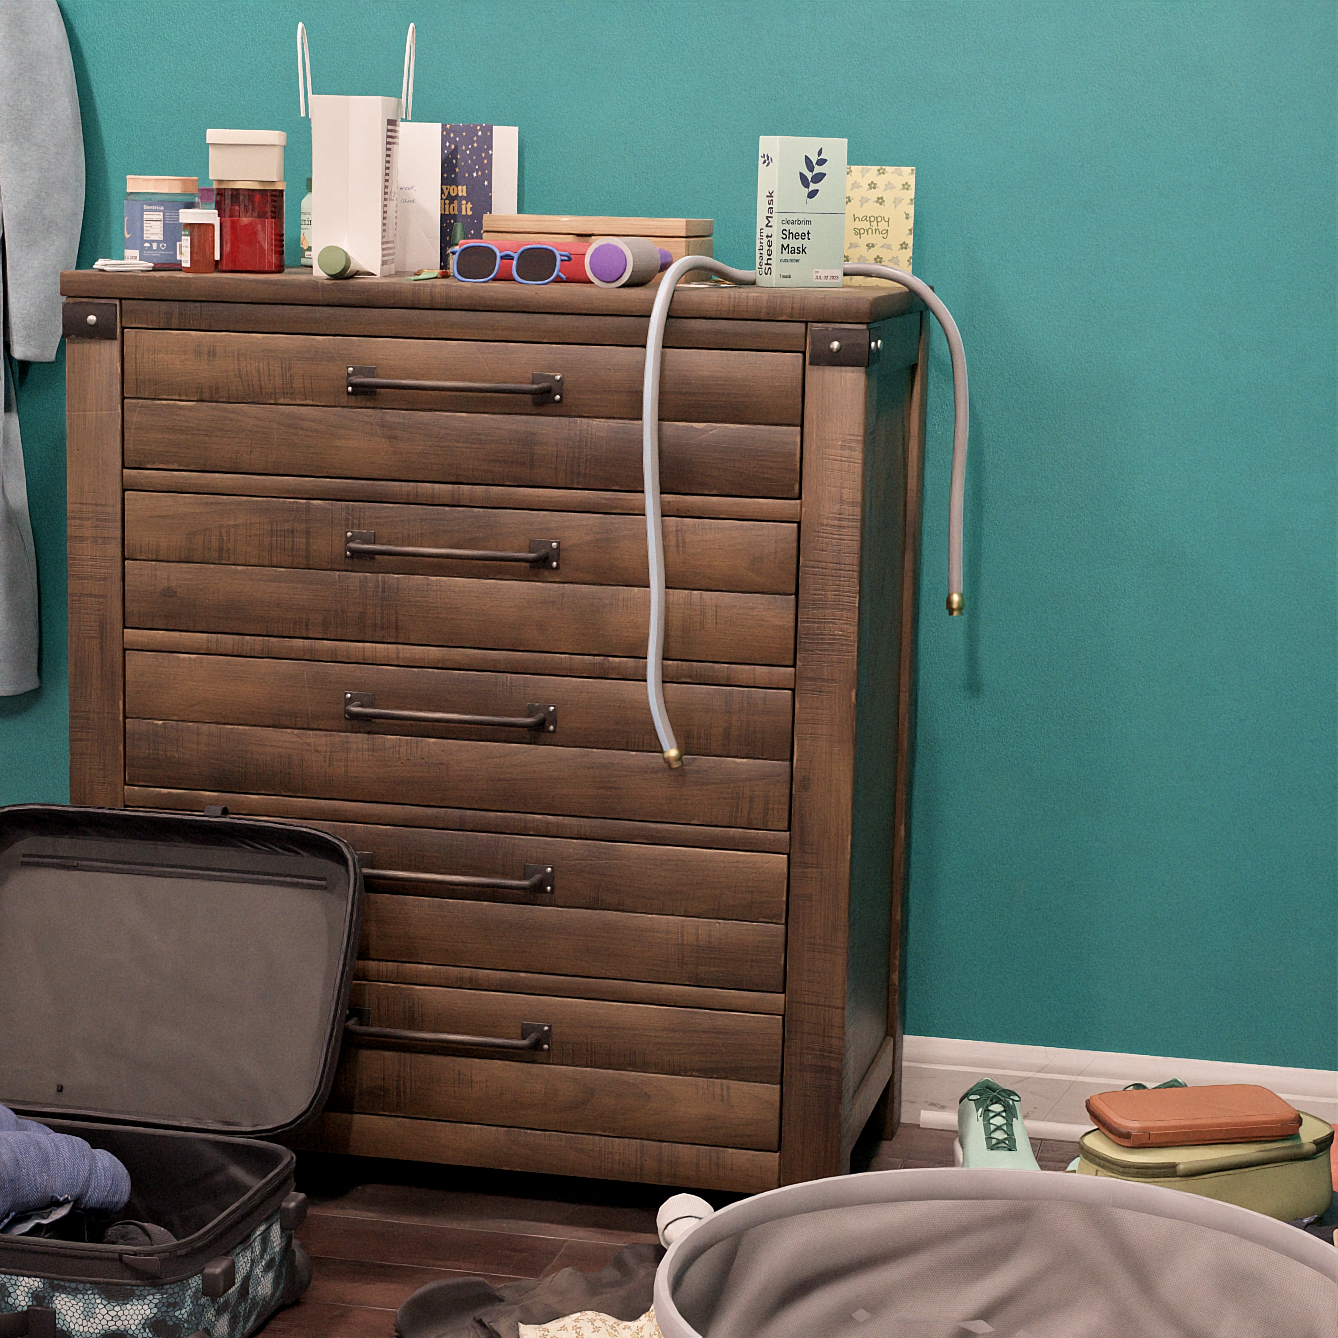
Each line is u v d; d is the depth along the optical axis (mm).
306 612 3273
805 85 3579
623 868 3237
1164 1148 2843
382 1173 3489
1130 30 3486
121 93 3768
